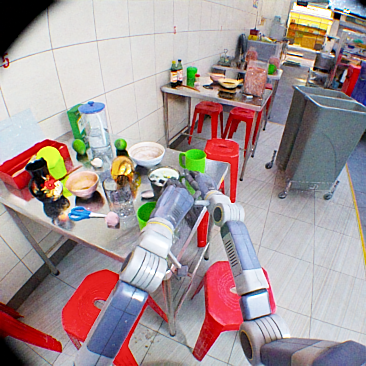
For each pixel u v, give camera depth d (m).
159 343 1.065
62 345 0.993
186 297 1.263
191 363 1.008
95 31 1.062
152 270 0.369
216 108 2.364
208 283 0.874
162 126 2.110
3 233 0.927
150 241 0.403
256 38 3.929
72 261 1.362
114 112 1.435
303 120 1.650
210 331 0.831
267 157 2.541
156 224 0.427
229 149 1.707
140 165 0.887
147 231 0.407
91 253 1.422
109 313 0.342
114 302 0.347
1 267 0.947
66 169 0.872
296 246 1.603
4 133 0.812
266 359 0.363
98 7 1.005
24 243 1.058
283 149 2.039
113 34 1.183
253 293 0.461
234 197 1.875
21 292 1.096
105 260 1.394
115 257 0.614
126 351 0.735
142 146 0.957
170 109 2.154
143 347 1.042
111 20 1.125
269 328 0.415
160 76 1.802
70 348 0.989
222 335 1.120
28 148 0.945
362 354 0.223
